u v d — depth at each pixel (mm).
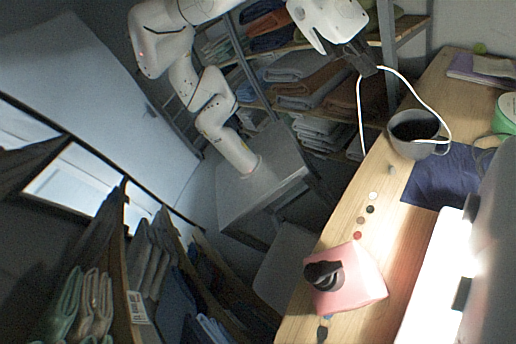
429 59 951
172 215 1053
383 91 906
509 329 60
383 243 349
